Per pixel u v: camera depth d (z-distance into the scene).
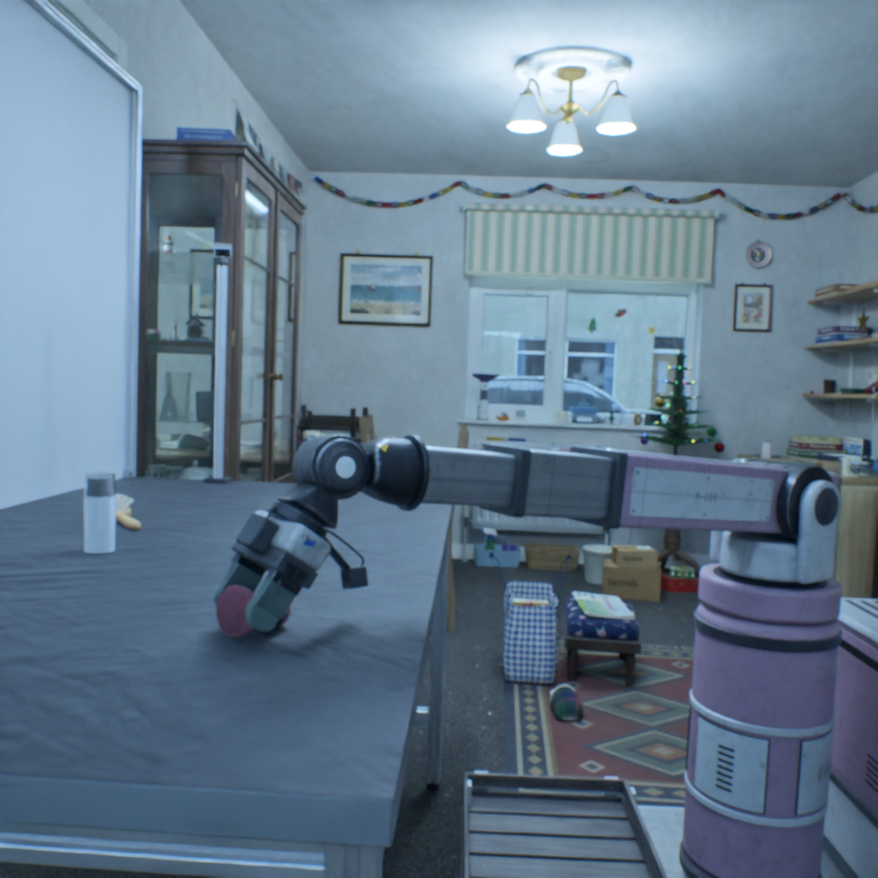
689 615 4.003
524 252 4.959
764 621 1.239
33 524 1.448
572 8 2.759
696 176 4.818
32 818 0.544
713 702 1.296
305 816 0.535
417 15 2.856
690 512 1.155
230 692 0.705
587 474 1.065
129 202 2.127
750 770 1.253
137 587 1.044
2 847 0.557
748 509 1.218
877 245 4.528
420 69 3.348
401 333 5.084
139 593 1.015
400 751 0.603
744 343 5.004
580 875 1.361
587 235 4.934
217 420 2.126
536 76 3.311
